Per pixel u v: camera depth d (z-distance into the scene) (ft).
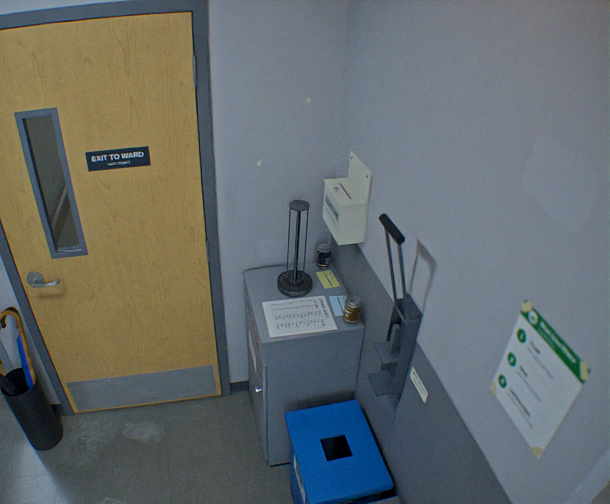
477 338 3.732
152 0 5.063
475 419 3.833
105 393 8.354
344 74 6.097
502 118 3.114
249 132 6.323
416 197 4.555
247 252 7.396
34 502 6.888
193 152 6.269
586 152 2.409
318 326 6.327
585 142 2.405
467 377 3.927
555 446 2.839
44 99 5.378
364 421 6.354
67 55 5.171
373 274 5.908
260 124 6.296
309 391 6.864
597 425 2.465
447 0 3.523
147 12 5.125
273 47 5.758
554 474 2.846
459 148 3.706
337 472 5.686
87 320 7.362
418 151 4.399
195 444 8.141
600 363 2.439
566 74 2.459
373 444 6.041
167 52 5.465
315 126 6.497
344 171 6.569
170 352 8.155
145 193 6.423
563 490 2.753
